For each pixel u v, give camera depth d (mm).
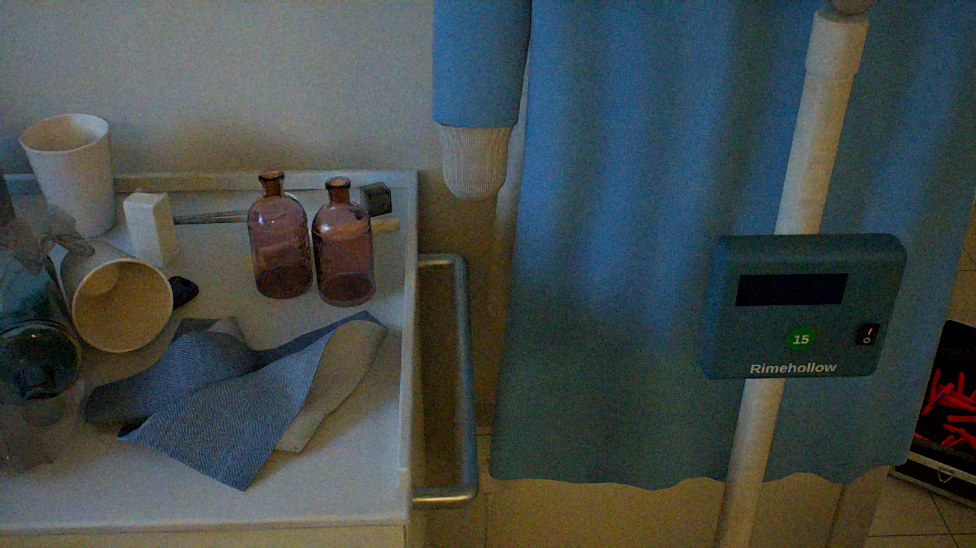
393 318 900
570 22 852
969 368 2165
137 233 943
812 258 754
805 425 1129
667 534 1484
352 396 817
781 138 915
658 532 1481
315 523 717
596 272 997
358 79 1064
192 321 891
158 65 1046
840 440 1132
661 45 859
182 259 972
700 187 933
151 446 741
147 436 742
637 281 1002
